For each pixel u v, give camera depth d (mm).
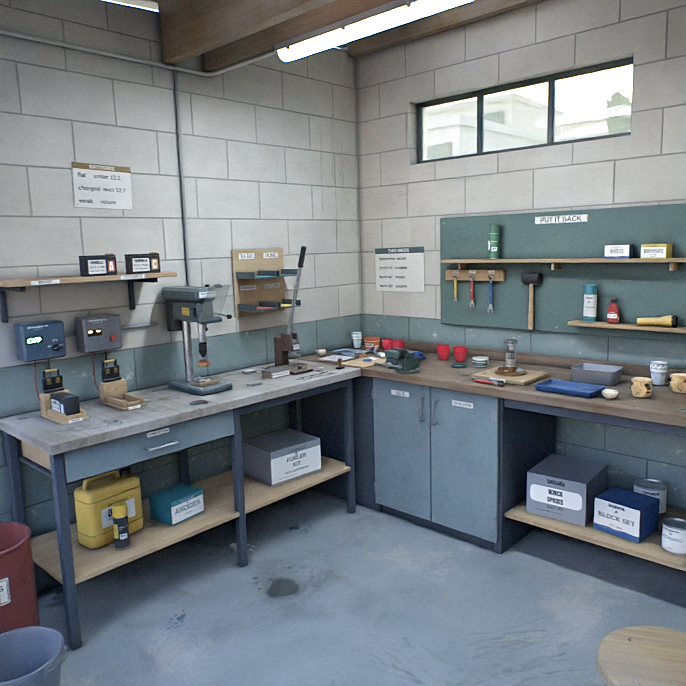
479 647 2529
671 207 3076
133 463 2712
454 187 3924
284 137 3915
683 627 2619
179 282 3450
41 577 3024
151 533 2963
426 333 4217
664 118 3067
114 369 3048
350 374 3646
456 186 3914
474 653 2493
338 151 4275
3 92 2732
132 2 3249
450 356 4015
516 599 2859
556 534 3475
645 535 2928
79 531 2851
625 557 3204
